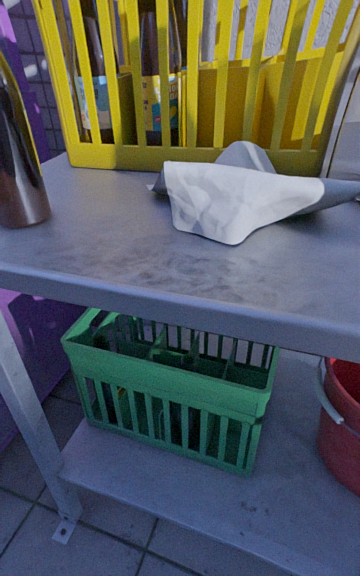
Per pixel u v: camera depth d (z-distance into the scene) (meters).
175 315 0.291
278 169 0.466
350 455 0.613
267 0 0.386
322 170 0.488
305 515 0.648
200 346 0.999
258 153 0.440
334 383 0.570
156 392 0.639
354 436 0.579
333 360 0.681
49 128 0.992
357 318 0.249
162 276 0.308
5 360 0.521
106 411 0.752
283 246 0.335
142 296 0.293
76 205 0.445
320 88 0.405
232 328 0.277
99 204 0.444
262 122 0.522
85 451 0.770
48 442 0.673
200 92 0.526
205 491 0.689
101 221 0.404
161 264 0.323
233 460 0.728
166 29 0.423
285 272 0.300
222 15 0.401
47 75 0.911
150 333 1.055
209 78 0.513
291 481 0.695
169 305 0.286
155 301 0.290
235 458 0.731
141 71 0.458
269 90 0.497
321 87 0.405
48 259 0.342
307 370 0.910
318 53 0.533
